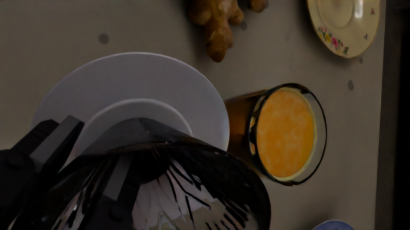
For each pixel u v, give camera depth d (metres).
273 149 0.268
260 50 0.398
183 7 0.349
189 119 0.203
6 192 0.089
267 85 0.402
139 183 0.134
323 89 0.449
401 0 1.798
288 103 0.276
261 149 0.262
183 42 0.349
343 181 0.466
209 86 0.195
